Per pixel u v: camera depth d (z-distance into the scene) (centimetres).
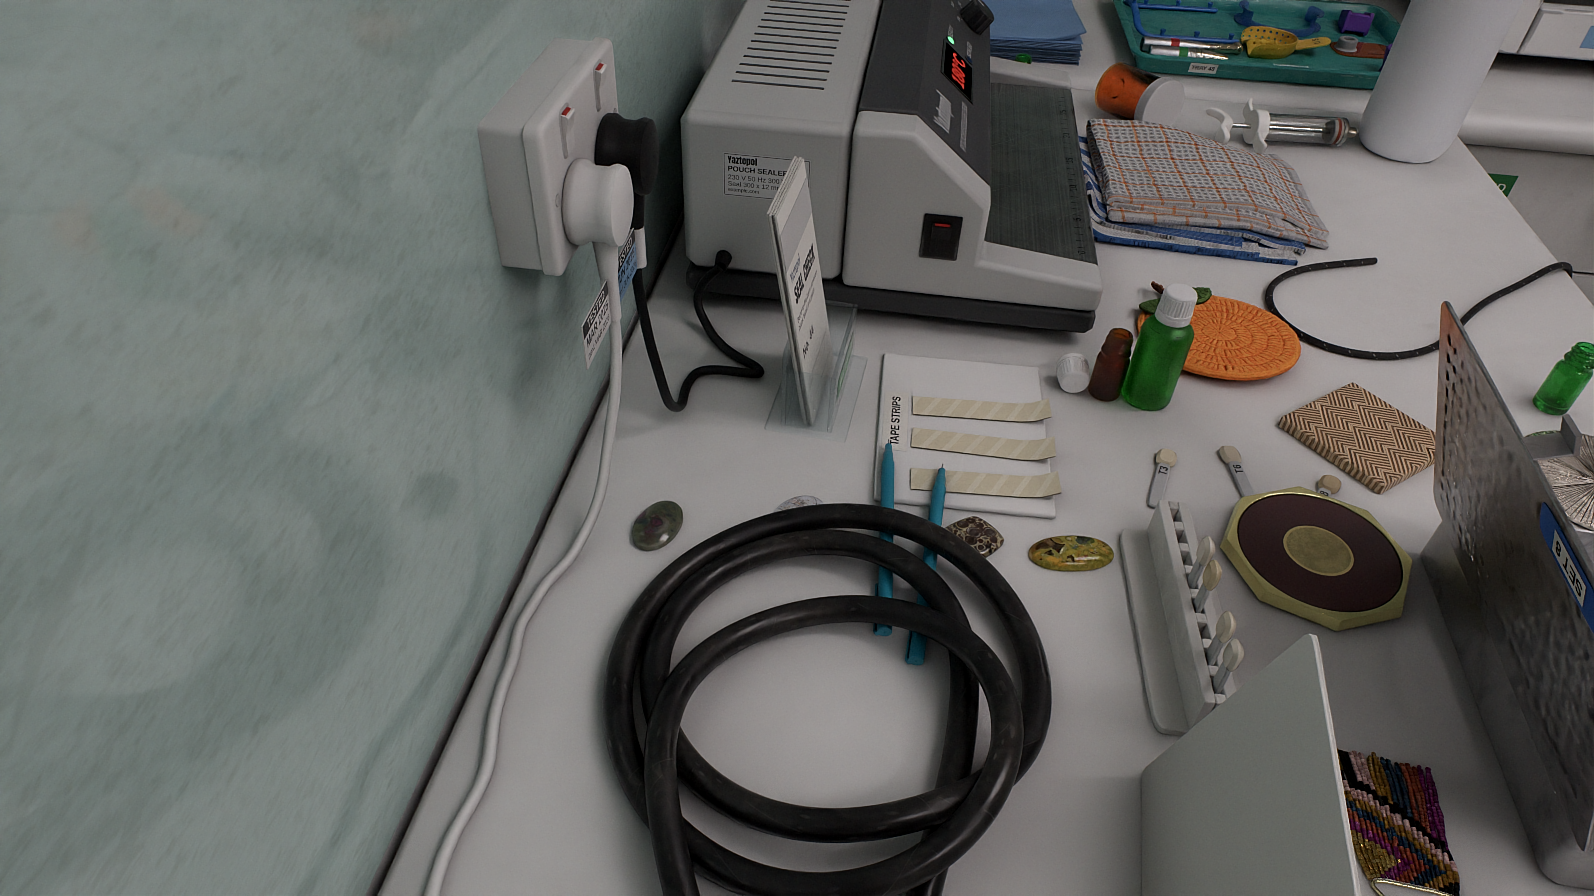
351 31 33.9
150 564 27.5
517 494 55.1
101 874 27.0
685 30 80.4
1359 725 50.8
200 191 27.6
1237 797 40.0
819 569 57.3
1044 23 117.6
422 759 46.9
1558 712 43.1
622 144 51.6
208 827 31.4
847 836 43.2
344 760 39.5
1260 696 41.3
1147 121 96.6
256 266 30.4
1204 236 84.8
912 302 73.6
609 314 53.0
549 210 46.5
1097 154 93.4
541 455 58.3
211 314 28.7
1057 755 49.0
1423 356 74.7
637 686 51.1
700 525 59.6
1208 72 112.9
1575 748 41.0
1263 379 72.0
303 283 32.9
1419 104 94.7
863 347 73.3
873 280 72.8
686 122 67.2
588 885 43.5
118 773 27.2
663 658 50.8
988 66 86.0
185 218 27.2
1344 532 59.4
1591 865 43.4
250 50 29.0
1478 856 45.8
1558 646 41.8
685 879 41.4
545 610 54.5
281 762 35.1
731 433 65.8
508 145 44.8
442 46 40.4
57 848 25.4
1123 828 46.3
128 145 24.9
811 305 64.9
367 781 41.7
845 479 62.9
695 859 43.2
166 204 26.4
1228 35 122.7
